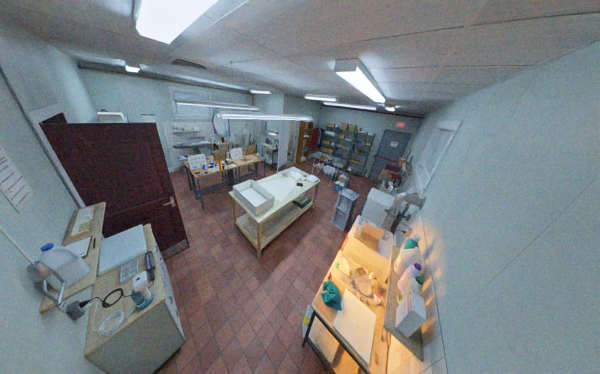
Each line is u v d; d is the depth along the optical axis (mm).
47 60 1685
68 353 813
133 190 1834
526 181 582
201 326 1800
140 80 3826
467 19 528
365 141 6601
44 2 777
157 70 3316
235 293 2164
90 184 1533
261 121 6479
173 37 894
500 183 714
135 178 1812
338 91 2888
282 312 2033
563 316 343
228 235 3069
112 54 2062
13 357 559
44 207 995
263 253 2805
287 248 2971
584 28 448
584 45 513
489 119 1023
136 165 1780
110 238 1613
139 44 1435
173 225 2369
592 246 338
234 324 1858
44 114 1298
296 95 5373
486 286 582
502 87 1003
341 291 1475
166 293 1476
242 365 1570
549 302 380
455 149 1417
